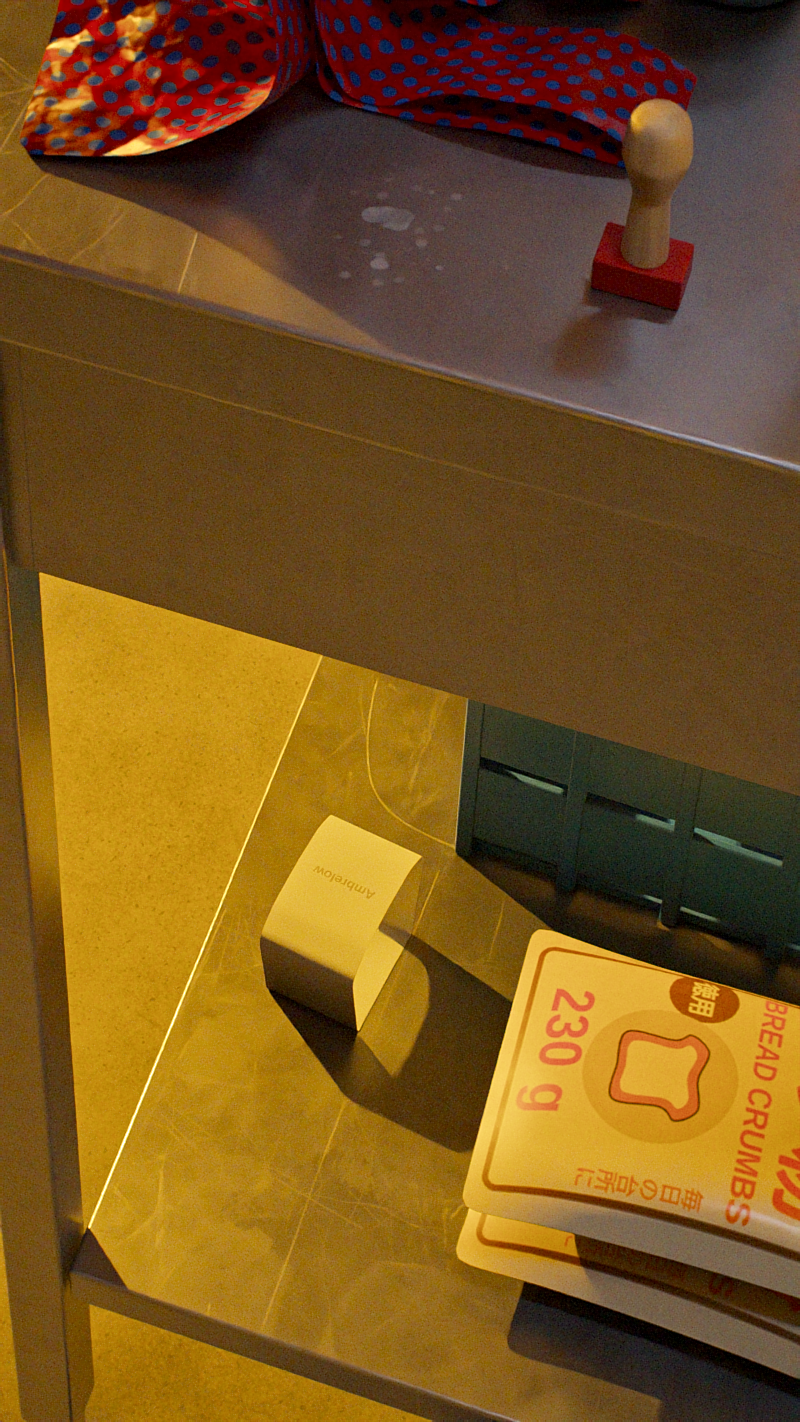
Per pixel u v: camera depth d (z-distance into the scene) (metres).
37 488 1.067
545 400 0.918
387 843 1.569
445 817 1.662
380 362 0.928
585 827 1.589
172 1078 1.528
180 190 0.976
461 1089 1.535
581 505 0.984
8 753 1.167
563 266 0.962
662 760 1.530
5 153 0.984
